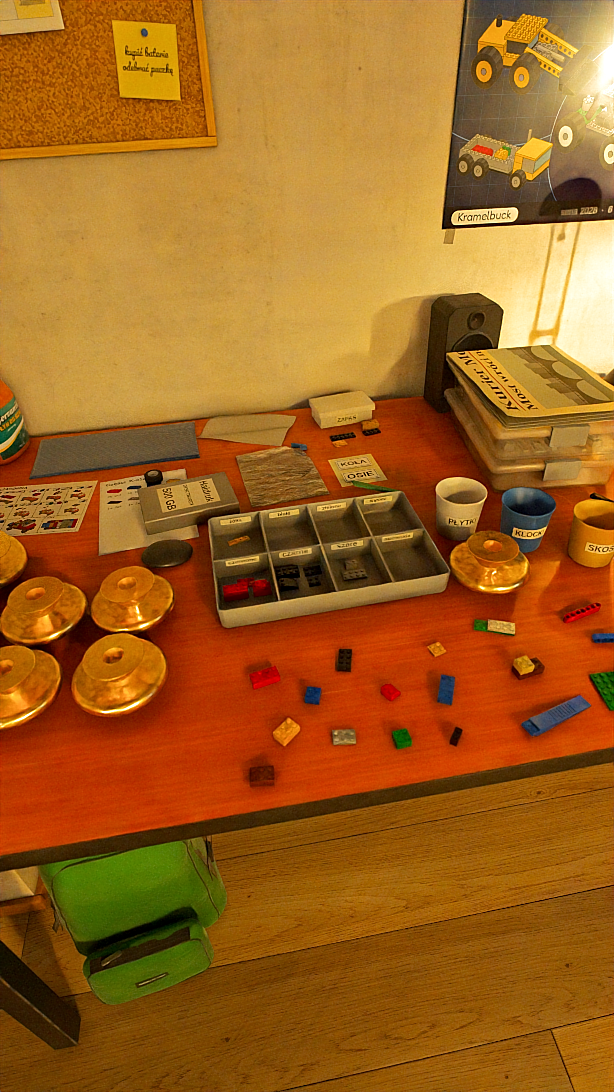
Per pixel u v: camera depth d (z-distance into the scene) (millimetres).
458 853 1218
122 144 915
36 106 872
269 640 714
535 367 1002
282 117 939
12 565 802
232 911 1147
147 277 1051
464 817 1277
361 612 746
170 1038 995
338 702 639
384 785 562
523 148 1020
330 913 1138
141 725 625
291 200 1014
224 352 1157
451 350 1093
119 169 946
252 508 937
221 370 1178
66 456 1089
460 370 1025
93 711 607
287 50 889
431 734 604
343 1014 1013
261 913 1143
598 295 1210
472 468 1009
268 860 1221
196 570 822
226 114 925
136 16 830
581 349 1279
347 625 729
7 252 992
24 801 562
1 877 1084
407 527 877
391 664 678
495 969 1056
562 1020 994
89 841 530
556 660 674
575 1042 970
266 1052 976
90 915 924
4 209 954
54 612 718
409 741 588
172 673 679
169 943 937
